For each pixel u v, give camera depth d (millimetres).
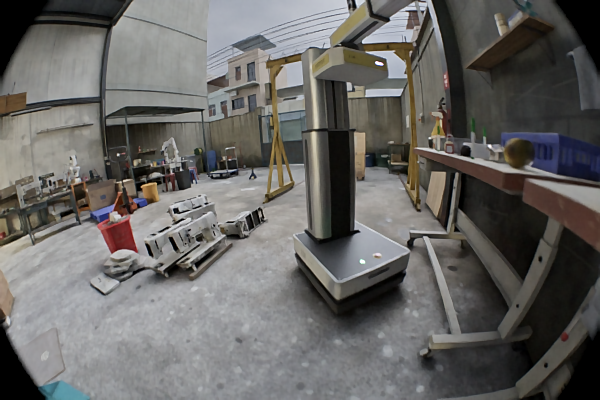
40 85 1605
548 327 279
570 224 98
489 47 542
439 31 1135
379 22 544
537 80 381
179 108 5090
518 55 446
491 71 755
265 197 2998
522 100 542
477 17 644
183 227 1297
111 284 1004
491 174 327
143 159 5581
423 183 3160
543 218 474
